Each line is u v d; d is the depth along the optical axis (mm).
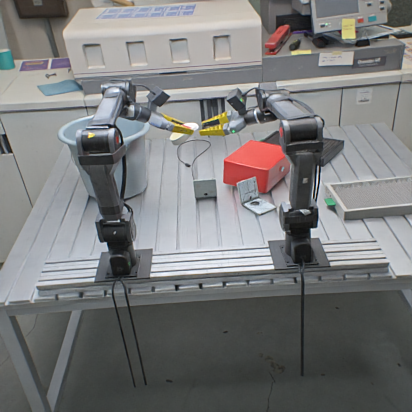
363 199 1698
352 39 2357
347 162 2008
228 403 1990
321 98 2355
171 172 2011
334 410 1945
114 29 2195
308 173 1235
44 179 2519
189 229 1652
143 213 1755
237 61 2278
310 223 1349
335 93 2345
